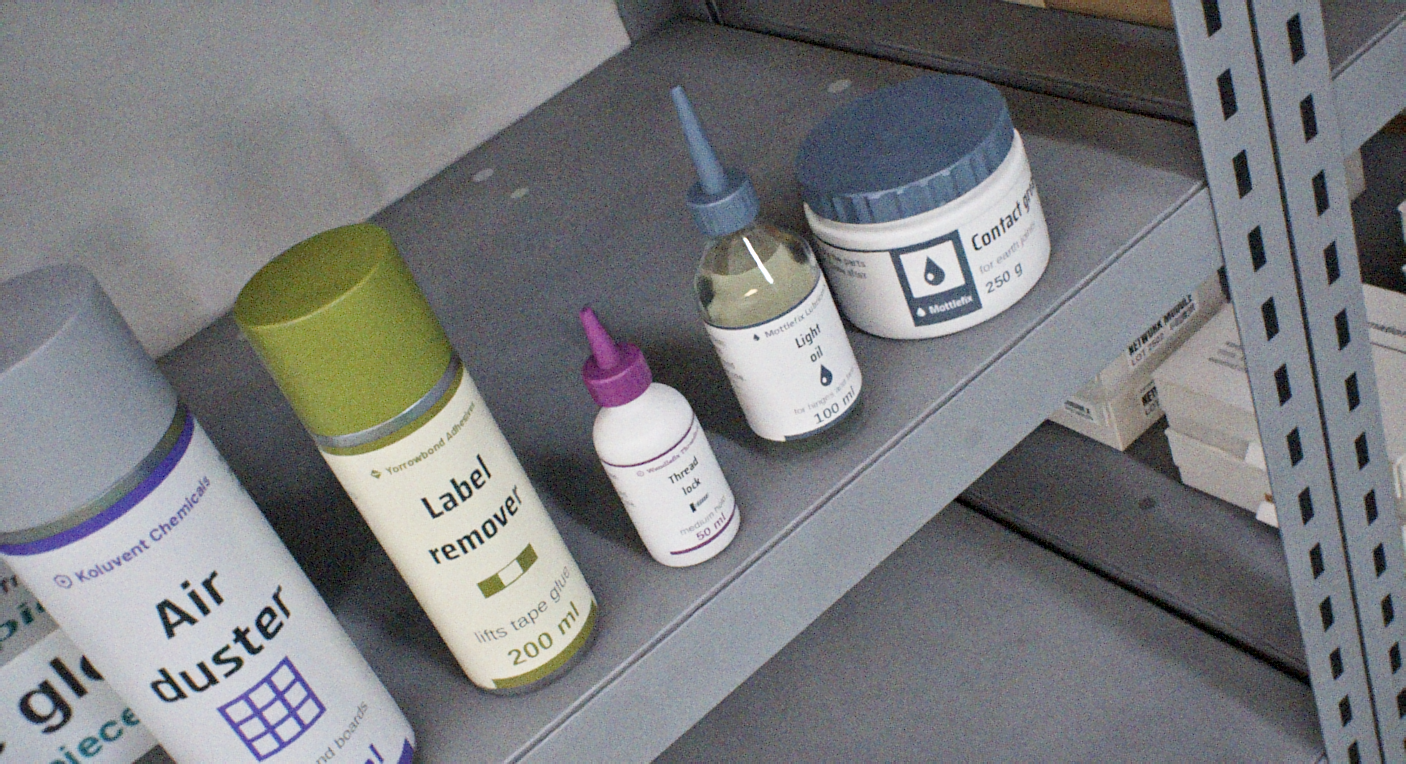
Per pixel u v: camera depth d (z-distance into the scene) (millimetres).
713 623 546
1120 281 619
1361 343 730
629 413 528
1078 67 745
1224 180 635
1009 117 596
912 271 594
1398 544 807
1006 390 599
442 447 479
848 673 1001
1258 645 910
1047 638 966
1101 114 703
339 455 476
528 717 526
